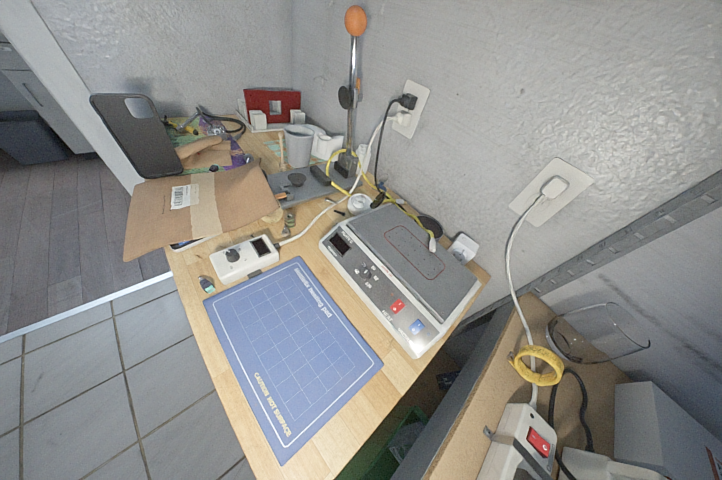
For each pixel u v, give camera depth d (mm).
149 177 393
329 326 304
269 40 616
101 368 733
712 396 265
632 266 287
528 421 217
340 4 466
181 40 492
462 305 329
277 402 227
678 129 209
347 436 226
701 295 242
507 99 323
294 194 458
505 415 238
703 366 262
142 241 306
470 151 405
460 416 238
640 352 315
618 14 206
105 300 883
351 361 279
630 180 256
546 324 368
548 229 357
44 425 594
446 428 238
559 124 288
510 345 318
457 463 202
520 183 362
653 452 213
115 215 1179
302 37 612
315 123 757
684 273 248
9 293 784
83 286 891
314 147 603
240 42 574
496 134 358
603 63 231
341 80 573
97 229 1089
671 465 200
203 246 335
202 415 739
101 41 408
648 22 194
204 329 258
